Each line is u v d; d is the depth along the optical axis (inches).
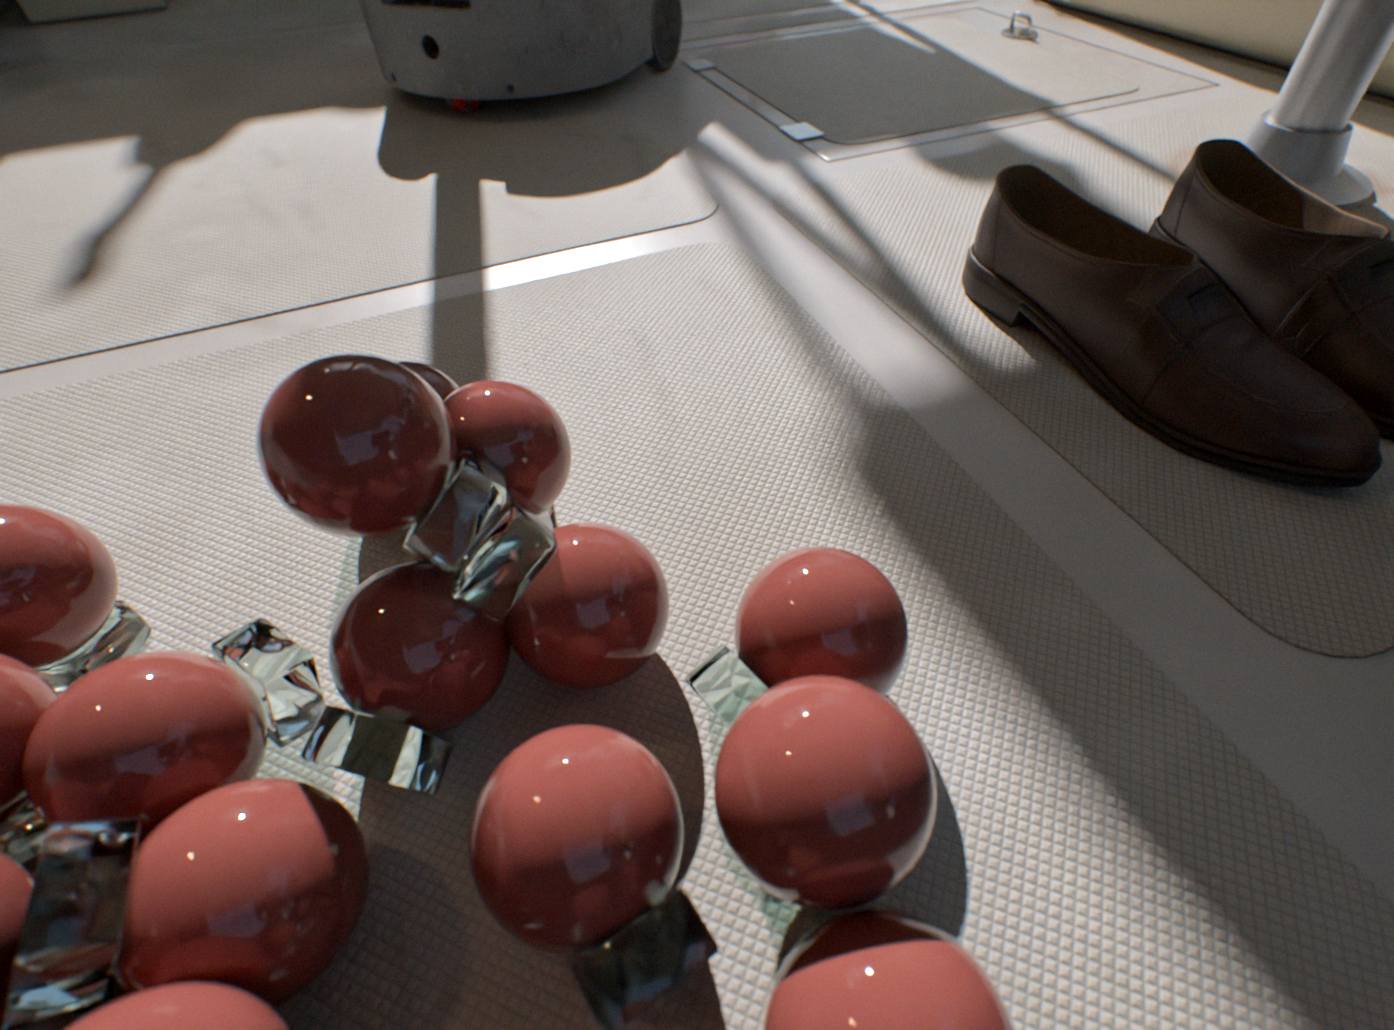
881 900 10.08
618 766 8.80
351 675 10.36
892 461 16.34
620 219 25.44
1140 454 16.30
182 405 18.56
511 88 32.05
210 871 7.99
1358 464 14.65
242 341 20.73
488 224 25.48
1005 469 16.16
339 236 25.18
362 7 32.62
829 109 33.01
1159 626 13.16
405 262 23.67
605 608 10.80
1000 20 43.76
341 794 11.34
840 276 22.35
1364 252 16.84
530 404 12.86
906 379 18.57
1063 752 11.49
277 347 20.34
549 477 13.00
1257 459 15.30
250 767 10.45
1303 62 23.71
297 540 15.15
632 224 25.13
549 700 12.40
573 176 28.29
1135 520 14.96
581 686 11.44
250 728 10.44
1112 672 12.46
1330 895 9.96
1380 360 16.29
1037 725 11.83
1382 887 10.07
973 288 20.76
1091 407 17.51
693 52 40.49
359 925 10.03
